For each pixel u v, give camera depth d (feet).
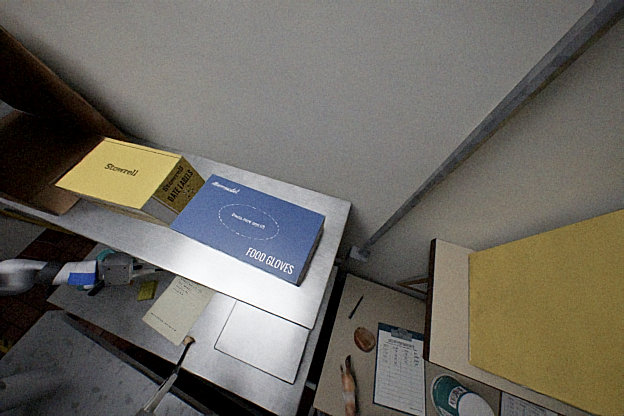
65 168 1.447
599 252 0.694
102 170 1.051
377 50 0.569
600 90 0.486
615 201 0.720
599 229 0.715
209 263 1.146
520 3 0.415
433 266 1.301
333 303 4.268
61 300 2.700
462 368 1.045
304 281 1.105
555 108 0.546
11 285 1.703
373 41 0.554
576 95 0.509
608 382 0.580
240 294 1.070
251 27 0.629
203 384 4.541
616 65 0.444
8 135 1.600
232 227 1.009
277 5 0.557
